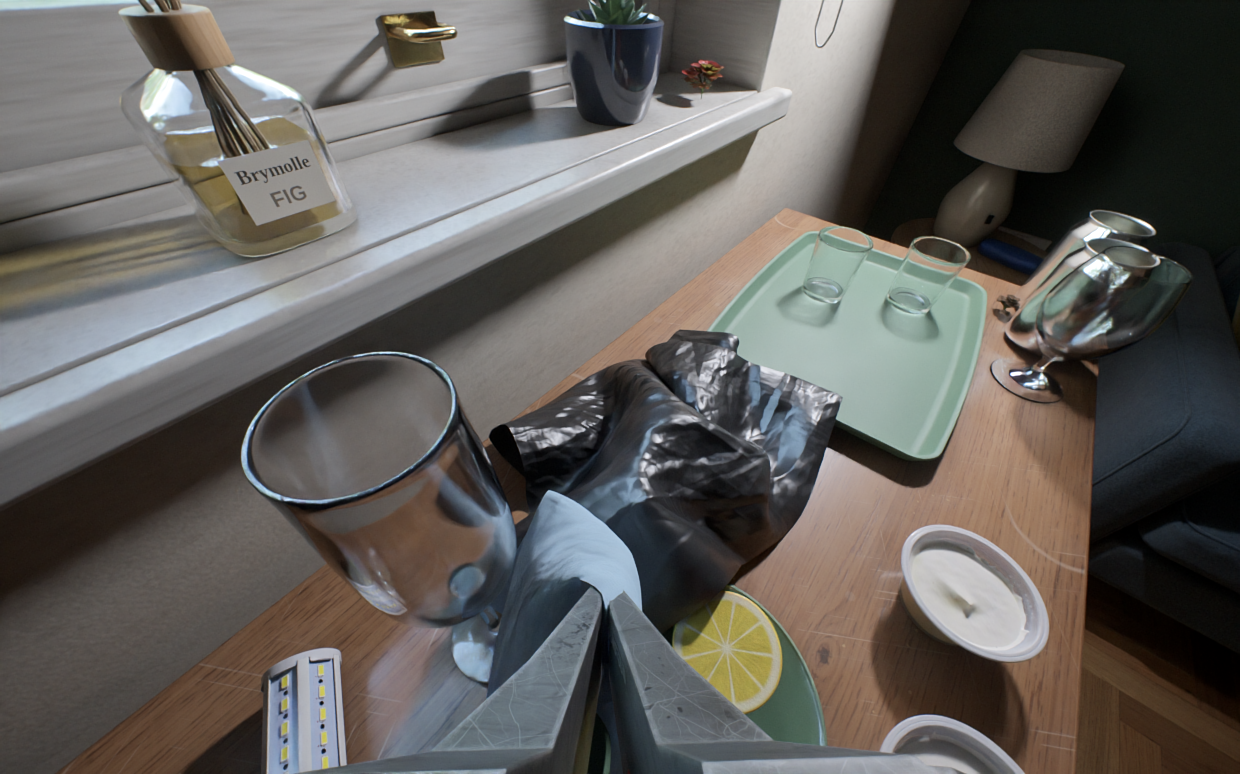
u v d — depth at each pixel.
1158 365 0.848
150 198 0.252
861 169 1.116
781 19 0.461
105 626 0.229
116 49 0.227
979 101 1.258
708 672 0.225
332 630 0.271
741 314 0.502
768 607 0.291
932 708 0.256
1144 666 0.993
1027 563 0.318
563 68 0.425
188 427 0.214
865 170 1.160
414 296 0.247
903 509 0.344
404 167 0.313
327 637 0.269
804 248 0.609
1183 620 0.878
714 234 0.595
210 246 0.233
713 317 0.503
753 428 0.388
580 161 0.335
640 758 0.069
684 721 0.063
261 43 0.267
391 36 0.315
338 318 0.219
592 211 0.333
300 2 0.272
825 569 0.309
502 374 0.384
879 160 1.243
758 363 0.447
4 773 0.225
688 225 0.523
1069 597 0.303
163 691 0.248
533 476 0.329
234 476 0.243
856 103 0.810
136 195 0.247
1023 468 0.375
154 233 0.240
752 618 0.239
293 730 0.212
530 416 0.353
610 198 0.341
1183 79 1.027
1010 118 0.983
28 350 0.176
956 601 0.270
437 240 0.247
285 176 0.215
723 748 0.052
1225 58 0.978
